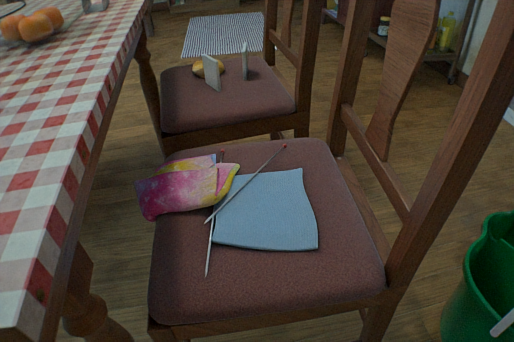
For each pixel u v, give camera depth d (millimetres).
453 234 1146
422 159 1483
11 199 236
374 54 2503
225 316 493
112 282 1032
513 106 1880
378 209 1254
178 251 558
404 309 940
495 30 278
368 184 1363
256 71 1120
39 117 335
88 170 314
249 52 2560
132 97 2034
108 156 1560
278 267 531
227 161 743
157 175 675
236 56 2500
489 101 308
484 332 666
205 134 933
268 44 1202
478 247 752
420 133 1647
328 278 514
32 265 189
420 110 1827
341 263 532
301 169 697
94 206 1301
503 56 275
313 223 582
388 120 533
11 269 186
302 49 858
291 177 685
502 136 1624
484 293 889
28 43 574
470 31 1884
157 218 632
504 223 826
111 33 568
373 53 2523
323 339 885
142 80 1193
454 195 399
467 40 1927
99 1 839
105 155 1567
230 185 663
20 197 237
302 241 560
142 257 1109
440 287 987
